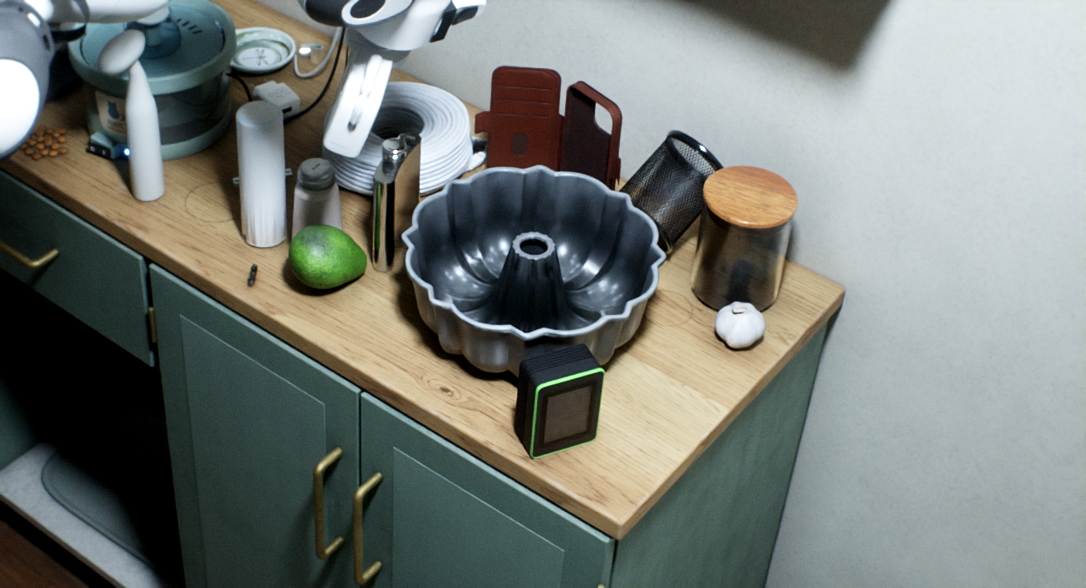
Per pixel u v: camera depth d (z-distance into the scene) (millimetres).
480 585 1707
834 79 1675
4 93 1062
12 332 2349
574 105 1812
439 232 1735
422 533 1725
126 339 1909
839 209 1756
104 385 2582
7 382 2386
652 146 1875
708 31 1743
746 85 1749
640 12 1787
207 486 1964
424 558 1747
